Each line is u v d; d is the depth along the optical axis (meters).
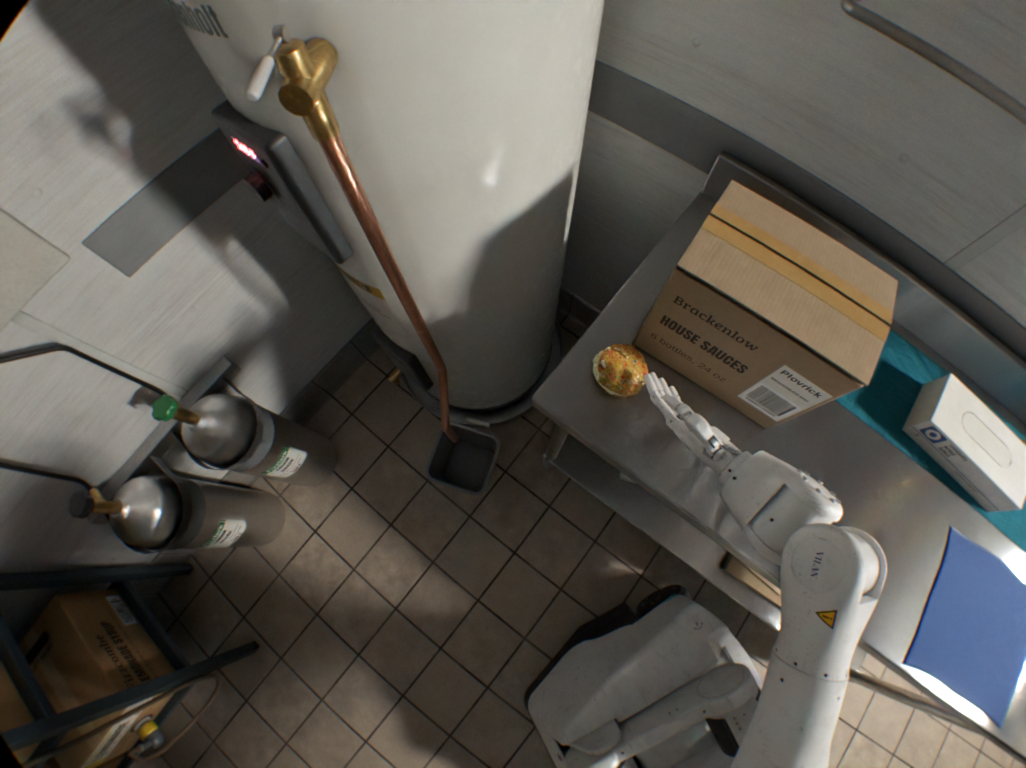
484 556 1.379
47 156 0.467
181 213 0.710
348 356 1.509
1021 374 0.609
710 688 0.875
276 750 1.126
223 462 0.941
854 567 0.333
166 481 0.908
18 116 0.406
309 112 0.306
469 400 1.354
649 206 0.994
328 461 1.398
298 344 1.254
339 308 1.322
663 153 0.846
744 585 1.147
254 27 0.295
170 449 1.024
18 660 0.593
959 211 0.541
